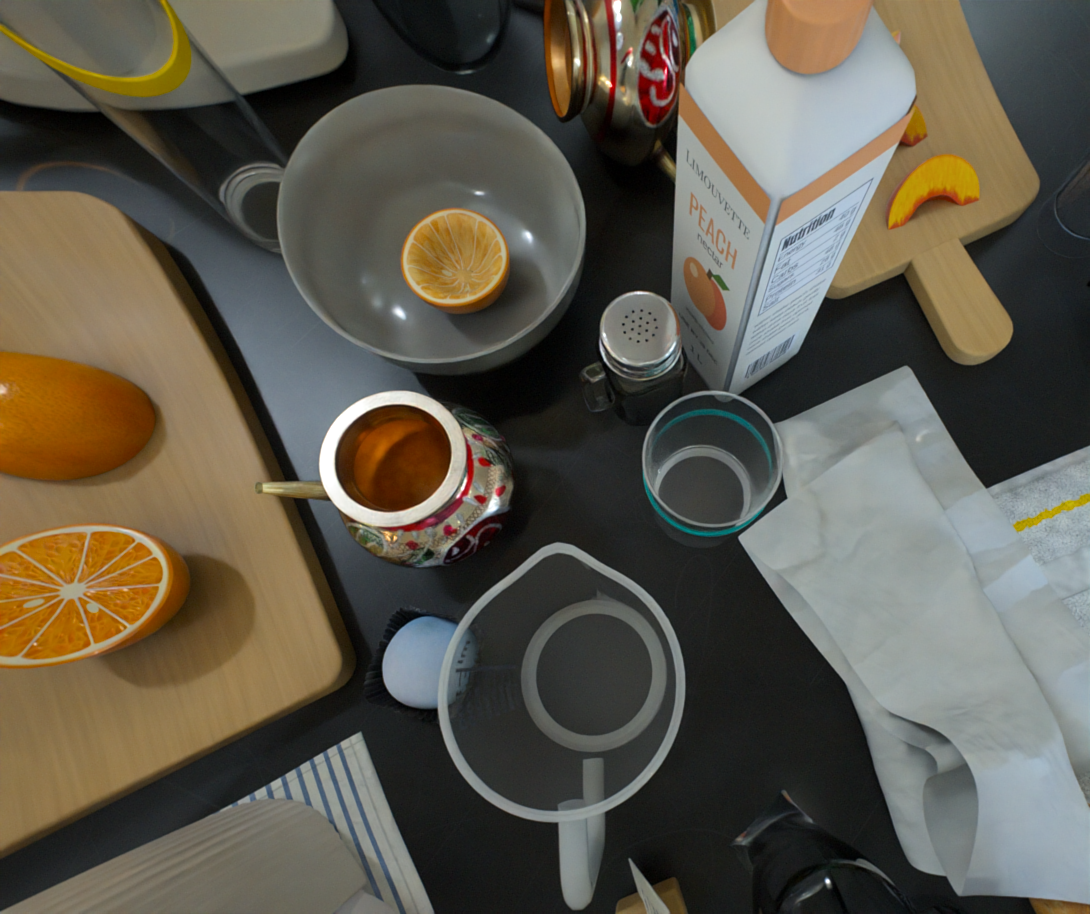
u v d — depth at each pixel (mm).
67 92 470
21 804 374
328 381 450
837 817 389
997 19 509
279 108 493
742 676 406
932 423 440
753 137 245
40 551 367
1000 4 510
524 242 459
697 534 355
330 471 329
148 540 367
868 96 244
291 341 456
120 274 439
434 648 376
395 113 419
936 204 461
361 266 443
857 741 398
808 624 400
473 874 382
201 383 425
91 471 407
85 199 449
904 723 373
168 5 376
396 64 504
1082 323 460
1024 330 459
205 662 387
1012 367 453
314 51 481
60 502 408
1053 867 340
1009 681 366
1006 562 415
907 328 460
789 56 230
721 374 409
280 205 392
